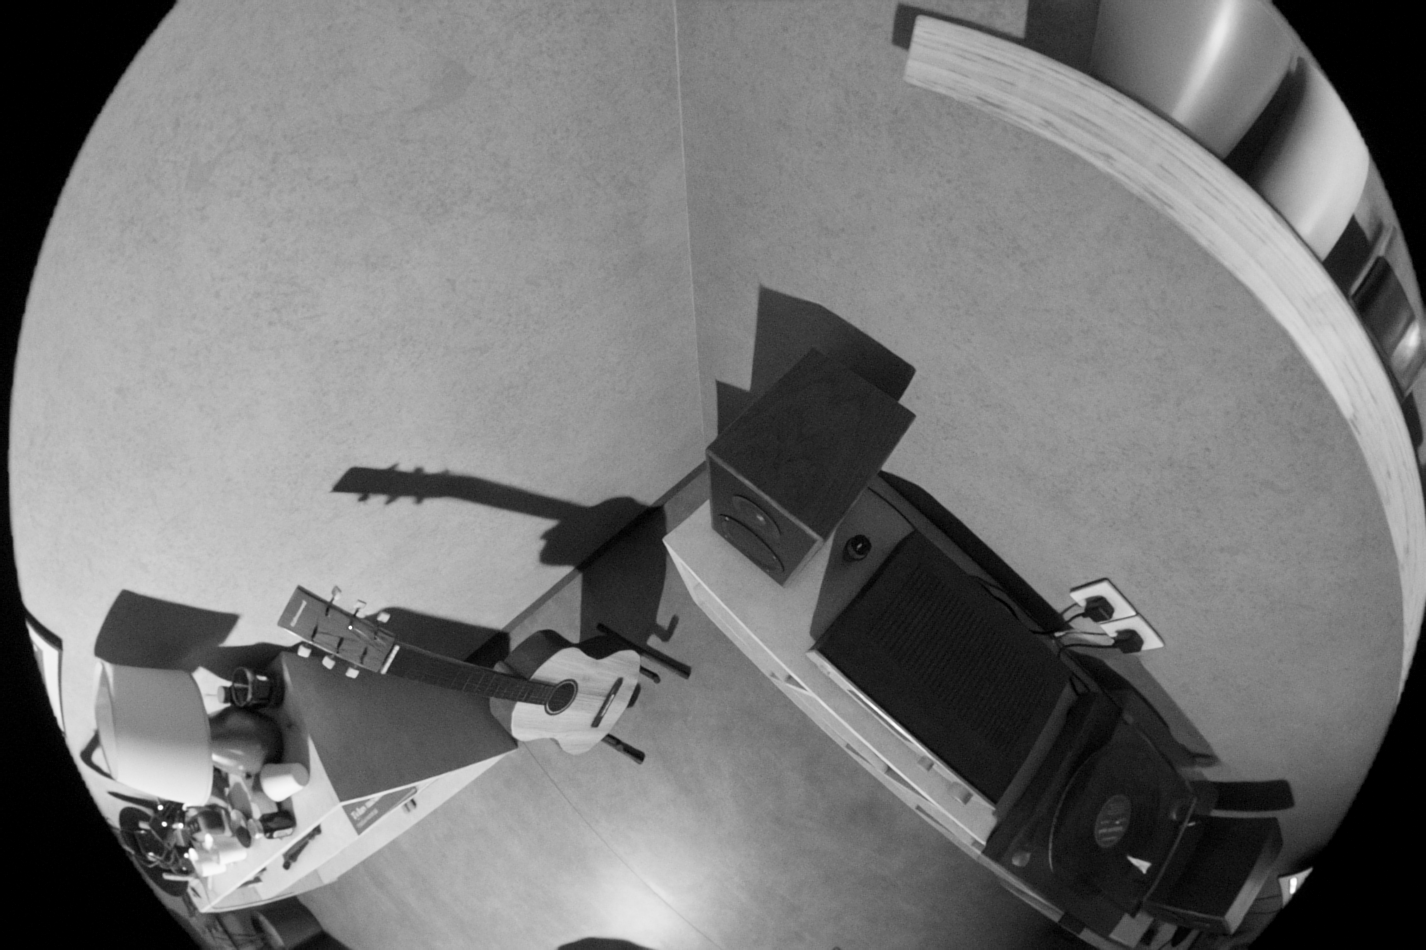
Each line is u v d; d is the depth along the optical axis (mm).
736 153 494
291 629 348
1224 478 236
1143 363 270
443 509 714
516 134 376
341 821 581
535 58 314
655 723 1173
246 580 399
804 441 454
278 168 200
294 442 391
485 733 1012
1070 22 134
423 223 372
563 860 917
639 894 873
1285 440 161
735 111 438
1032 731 448
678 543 692
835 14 259
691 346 992
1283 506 177
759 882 903
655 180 575
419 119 282
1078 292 290
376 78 215
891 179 368
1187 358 228
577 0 282
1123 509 367
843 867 918
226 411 284
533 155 412
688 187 618
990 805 400
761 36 327
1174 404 259
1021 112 123
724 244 660
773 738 1151
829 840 971
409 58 223
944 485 628
